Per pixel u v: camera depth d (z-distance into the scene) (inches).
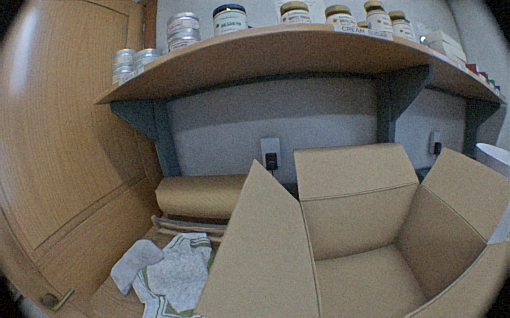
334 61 13.78
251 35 8.05
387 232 10.95
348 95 20.52
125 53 10.77
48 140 7.06
